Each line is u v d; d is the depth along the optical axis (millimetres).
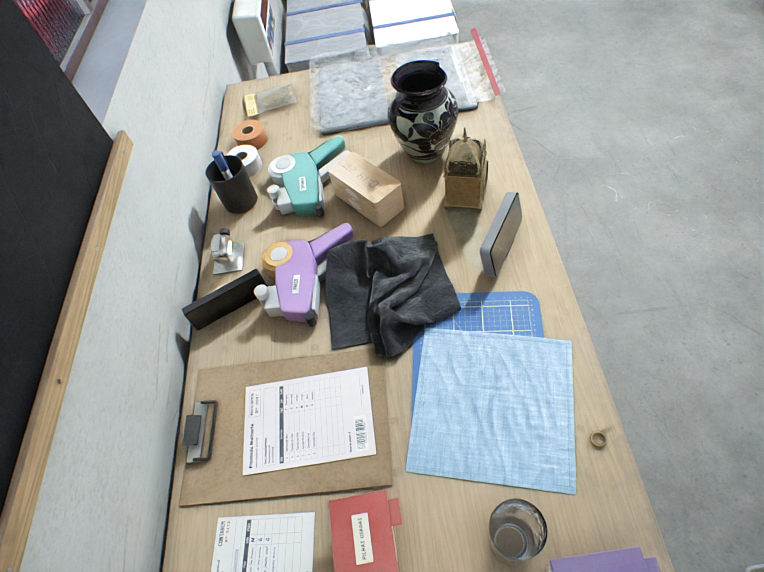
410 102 980
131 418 730
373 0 2357
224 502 759
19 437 520
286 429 806
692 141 2218
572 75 2571
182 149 1059
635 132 2290
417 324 861
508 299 891
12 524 475
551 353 824
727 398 1588
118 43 910
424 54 1321
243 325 932
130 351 755
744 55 2502
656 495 1462
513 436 757
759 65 2447
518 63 2680
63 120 674
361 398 819
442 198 1045
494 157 1093
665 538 1398
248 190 1066
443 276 933
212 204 1121
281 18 2467
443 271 939
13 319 539
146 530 720
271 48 1579
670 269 1873
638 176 2143
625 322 1778
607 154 2235
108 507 646
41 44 651
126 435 711
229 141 1237
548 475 723
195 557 720
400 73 1000
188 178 1067
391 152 1142
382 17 2262
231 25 1569
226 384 865
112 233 756
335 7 2366
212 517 749
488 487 726
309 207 1041
